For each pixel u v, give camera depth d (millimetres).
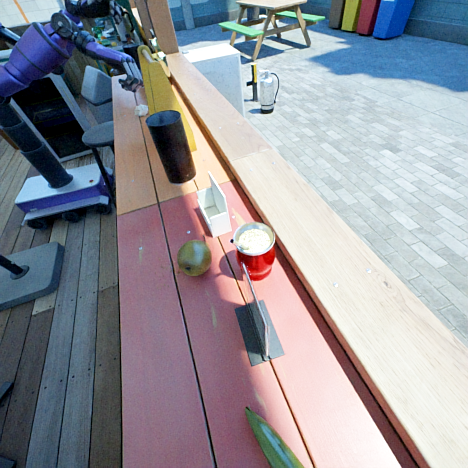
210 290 525
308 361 416
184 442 363
